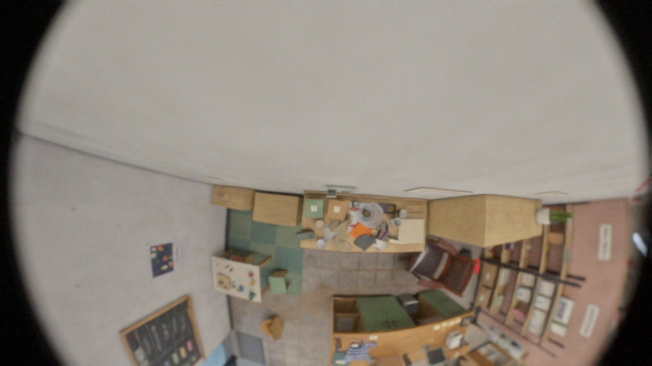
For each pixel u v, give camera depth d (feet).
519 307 3.308
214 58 0.302
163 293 2.741
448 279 4.651
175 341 2.389
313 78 0.430
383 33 0.248
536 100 0.217
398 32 0.236
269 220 5.966
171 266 3.364
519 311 2.992
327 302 6.655
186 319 3.295
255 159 1.473
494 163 0.833
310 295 6.720
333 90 0.484
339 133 0.822
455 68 0.281
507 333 3.192
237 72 0.378
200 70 0.333
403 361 3.443
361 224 4.340
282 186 4.047
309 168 1.723
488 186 1.639
